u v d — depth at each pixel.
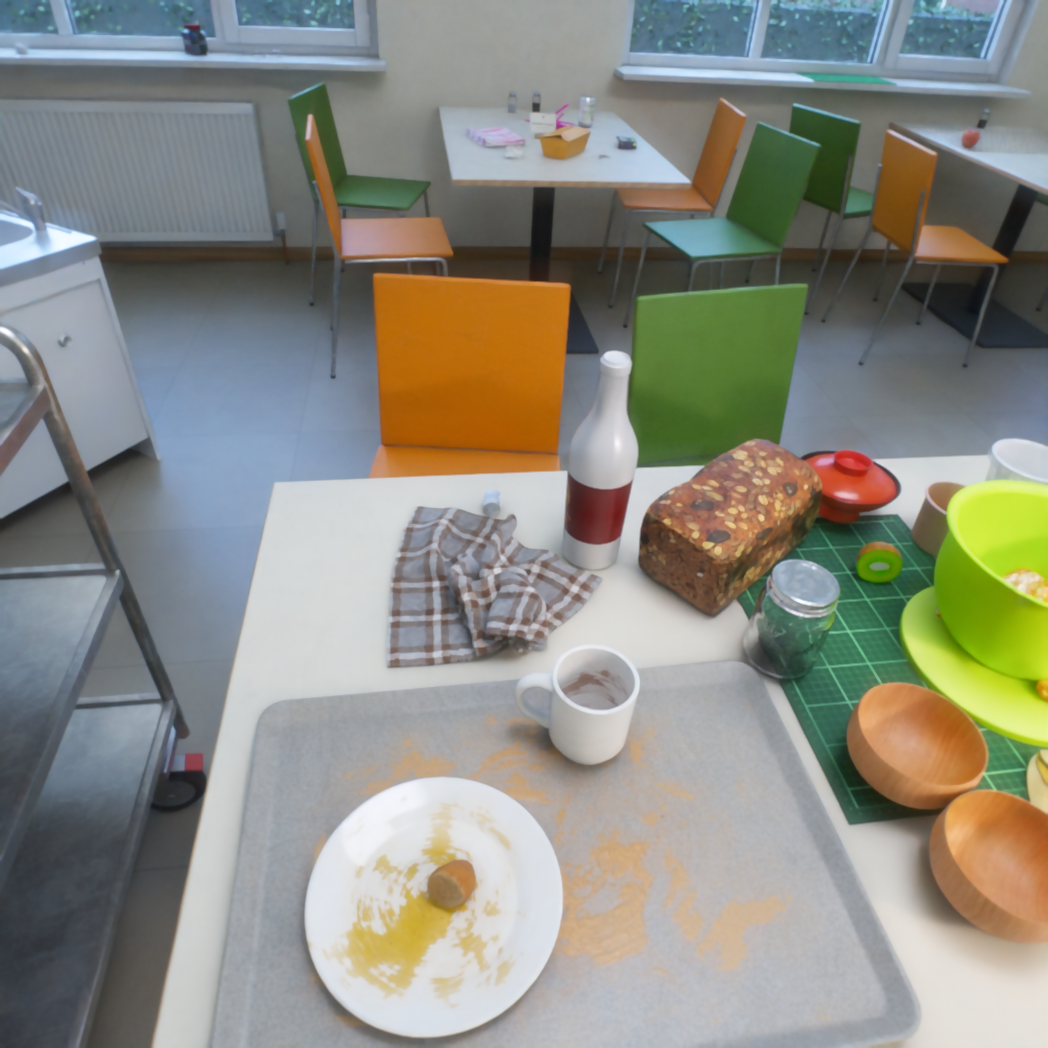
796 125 3.313
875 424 2.750
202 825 0.664
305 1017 0.546
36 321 1.879
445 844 0.649
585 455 0.848
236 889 0.604
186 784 1.412
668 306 1.465
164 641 1.778
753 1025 0.556
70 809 1.167
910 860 0.670
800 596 0.758
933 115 3.716
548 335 1.519
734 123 3.083
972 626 0.796
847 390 2.948
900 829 0.694
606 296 3.576
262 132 3.372
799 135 3.320
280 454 2.411
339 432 2.529
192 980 0.567
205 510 2.170
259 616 0.864
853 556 0.997
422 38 3.225
